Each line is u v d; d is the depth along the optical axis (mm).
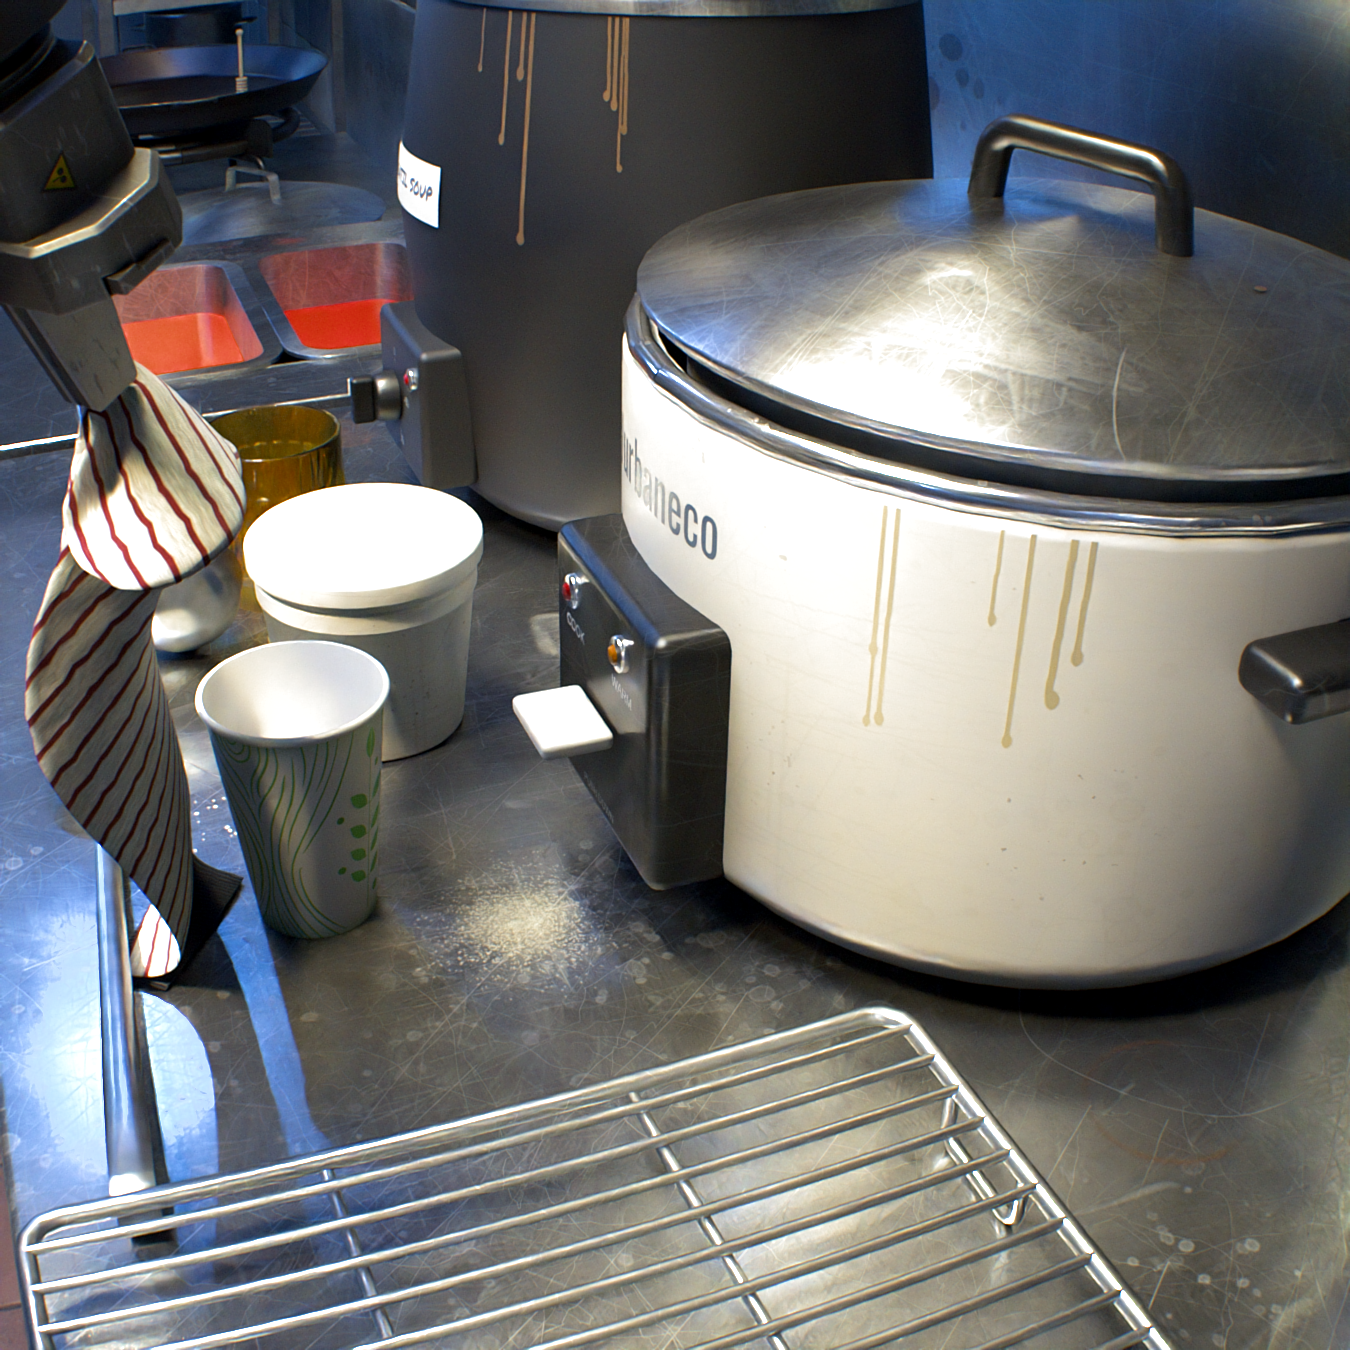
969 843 618
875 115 907
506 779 818
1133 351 581
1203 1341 523
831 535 588
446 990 683
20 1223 558
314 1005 672
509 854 766
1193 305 607
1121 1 990
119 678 583
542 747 684
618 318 914
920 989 689
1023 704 585
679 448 637
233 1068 637
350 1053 648
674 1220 535
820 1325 536
